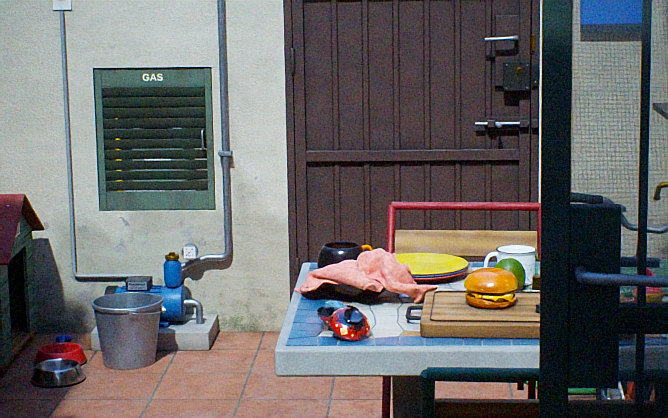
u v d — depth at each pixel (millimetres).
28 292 5664
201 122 5720
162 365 5411
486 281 3074
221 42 5609
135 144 5748
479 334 2978
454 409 2602
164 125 5734
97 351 5602
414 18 5624
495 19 5592
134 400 5018
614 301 2102
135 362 5362
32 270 5737
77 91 5710
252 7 5622
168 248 5803
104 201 5788
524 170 5687
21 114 5736
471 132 5691
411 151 5695
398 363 2929
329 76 5678
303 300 3301
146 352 5377
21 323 5793
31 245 5725
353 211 5767
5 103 5731
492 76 5650
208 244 5793
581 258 2095
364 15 5625
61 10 5657
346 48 5657
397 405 3236
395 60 5650
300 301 3293
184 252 5721
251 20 5631
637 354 2119
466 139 5697
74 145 5748
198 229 5784
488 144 5690
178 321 5736
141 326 5334
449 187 5733
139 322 5325
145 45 5666
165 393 5087
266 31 5635
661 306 2098
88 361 5475
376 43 5648
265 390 5103
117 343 5336
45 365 5292
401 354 2925
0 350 5268
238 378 5242
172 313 5636
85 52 5682
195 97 5695
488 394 5021
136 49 5670
